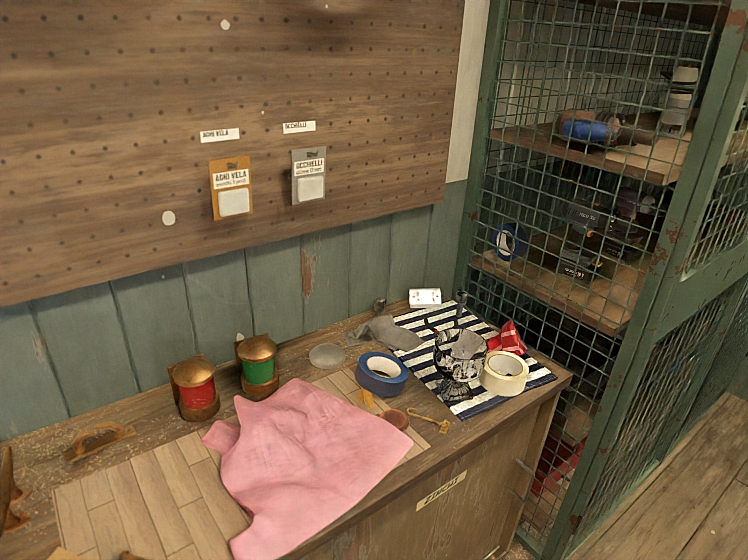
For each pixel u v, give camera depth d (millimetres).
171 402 1015
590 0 1213
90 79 722
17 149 700
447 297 1463
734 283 1460
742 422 2212
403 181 1214
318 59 941
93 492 805
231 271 1057
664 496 1836
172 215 893
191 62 802
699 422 2209
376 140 1110
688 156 910
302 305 1225
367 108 1059
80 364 930
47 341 873
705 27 1950
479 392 1082
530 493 1703
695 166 905
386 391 1034
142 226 867
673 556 1610
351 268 1273
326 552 839
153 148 823
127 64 745
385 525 988
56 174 747
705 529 1704
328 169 1063
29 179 726
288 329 1227
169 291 986
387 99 1081
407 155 1187
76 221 794
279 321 1198
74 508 774
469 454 1092
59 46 680
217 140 886
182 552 722
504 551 1515
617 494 1844
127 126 783
